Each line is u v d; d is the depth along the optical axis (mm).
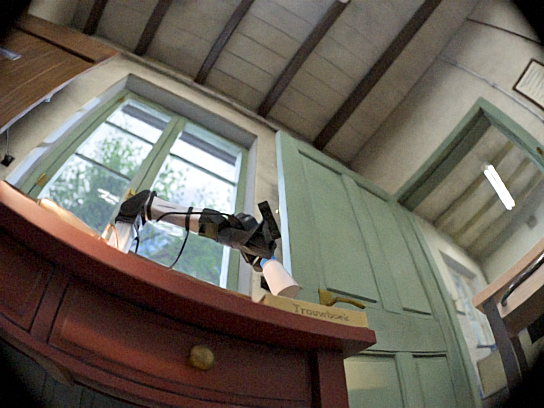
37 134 911
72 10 1620
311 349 419
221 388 298
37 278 248
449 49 1935
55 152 1073
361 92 2249
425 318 1073
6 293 202
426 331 1000
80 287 286
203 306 322
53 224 257
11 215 230
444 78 1924
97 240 286
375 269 1142
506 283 652
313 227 1139
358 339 409
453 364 917
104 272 285
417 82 2259
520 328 885
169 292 304
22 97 665
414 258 1437
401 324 952
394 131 2351
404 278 1226
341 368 401
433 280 1450
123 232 705
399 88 2327
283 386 344
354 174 1803
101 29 1871
